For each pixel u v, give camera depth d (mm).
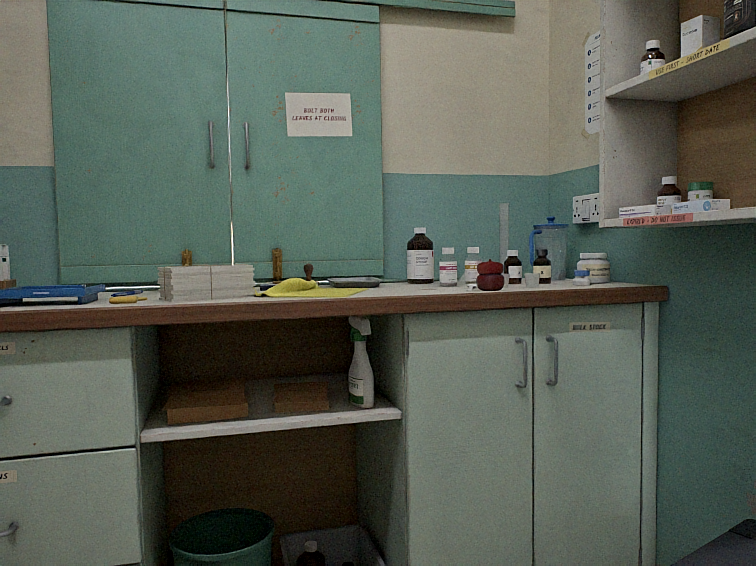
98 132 1666
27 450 1199
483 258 2035
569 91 1948
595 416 1546
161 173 1716
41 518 1212
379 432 1645
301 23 1796
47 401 1203
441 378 1426
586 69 1855
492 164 2024
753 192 1288
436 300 1379
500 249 2050
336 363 1907
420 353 1409
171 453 1789
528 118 2050
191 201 1741
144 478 1335
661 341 1582
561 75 1990
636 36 1447
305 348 1878
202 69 1729
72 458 1222
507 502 1492
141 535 1284
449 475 1446
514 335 1471
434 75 1953
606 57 1429
